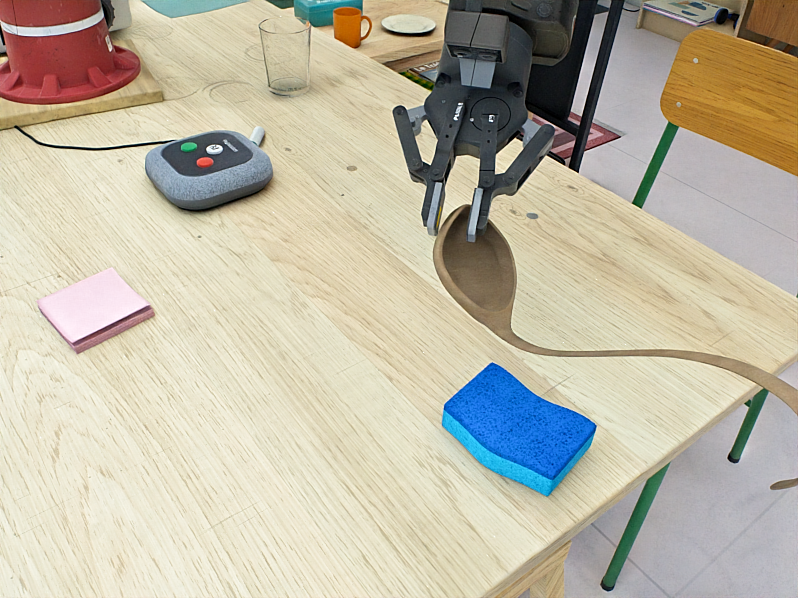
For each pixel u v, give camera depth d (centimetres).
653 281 70.8
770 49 107.6
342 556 46.7
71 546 46.5
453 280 54.7
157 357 60.4
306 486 50.8
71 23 92.4
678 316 66.7
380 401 57.4
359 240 74.7
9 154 87.0
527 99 150.9
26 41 92.1
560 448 50.8
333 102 100.9
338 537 47.7
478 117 55.6
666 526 133.1
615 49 329.2
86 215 76.9
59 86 95.2
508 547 47.5
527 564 47.2
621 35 344.7
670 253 74.6
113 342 61.7
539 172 87.1
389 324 64.6
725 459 145.7
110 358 60.1
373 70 110.5
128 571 45.3
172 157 79.8
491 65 52.1
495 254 57.7
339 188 82.7
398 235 75.6
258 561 46.2
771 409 156.9
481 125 55.4
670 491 139.3
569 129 144.6
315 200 80.5
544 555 48.5
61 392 57.0
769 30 290.1
